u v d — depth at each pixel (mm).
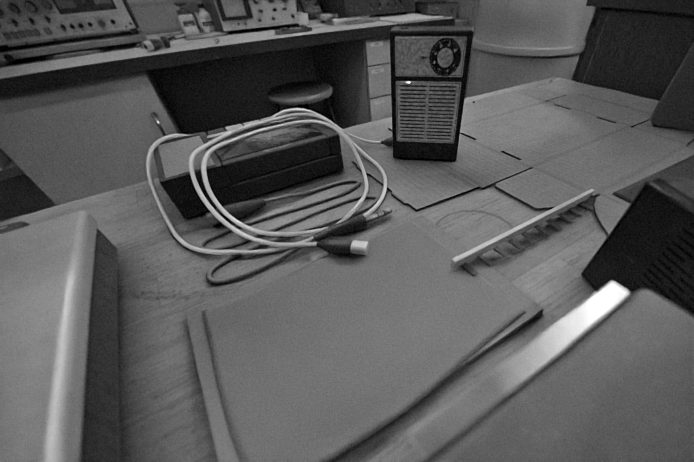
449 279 209
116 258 225
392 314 190
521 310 189
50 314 139
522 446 75
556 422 79
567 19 1019
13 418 105
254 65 1639
